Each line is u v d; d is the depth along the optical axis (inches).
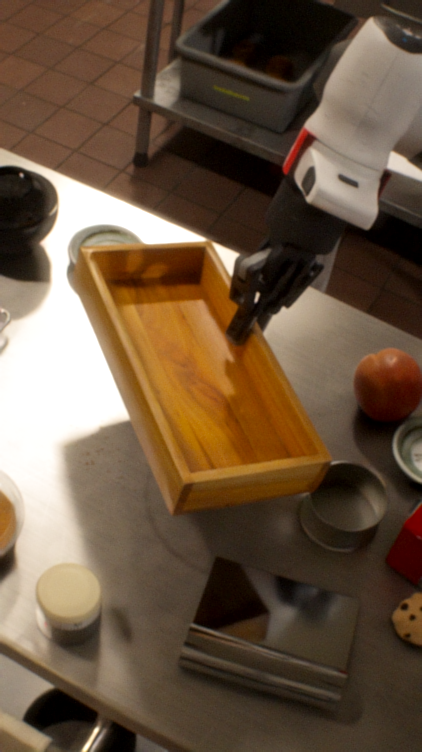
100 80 120.36
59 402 43.25
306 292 49.40
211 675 35.36
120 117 115.66
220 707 35.17
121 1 134.06
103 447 42.03
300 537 40.35
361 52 34.28
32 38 125.42
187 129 115.52
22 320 46.00
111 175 108.48
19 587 37.32
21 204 45.76
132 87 120.05
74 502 40.11
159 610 37.48
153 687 35.38
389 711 35.73
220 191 108.90
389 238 107.42
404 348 47.80
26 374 44.00
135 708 34.75
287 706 35.49
